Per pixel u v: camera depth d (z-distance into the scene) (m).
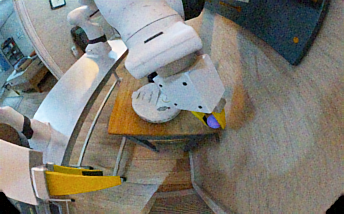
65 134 0.311
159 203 0.424
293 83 0.093
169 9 0.108
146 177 0.756
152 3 0.097
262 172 0.121
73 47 1.246
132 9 0.095
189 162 0.850
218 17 0.264
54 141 0.282
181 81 0.144
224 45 0.267
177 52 0.079
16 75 0.929
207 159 0.430
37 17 0.484
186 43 0.076
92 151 0.871
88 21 0.457
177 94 0.174
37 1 0.348
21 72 0.942
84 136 0.968
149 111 0.273
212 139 0.388
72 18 0.373
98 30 0.541
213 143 0.375
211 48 0.362
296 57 0.075
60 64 1.080
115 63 0.603
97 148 0.899
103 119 1.119
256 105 0.168
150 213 0.301
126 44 0.129
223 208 0.179
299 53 0.070
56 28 0.851
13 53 1.627
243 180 0.164
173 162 0.853
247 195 0.130
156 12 0.100
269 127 0.133
